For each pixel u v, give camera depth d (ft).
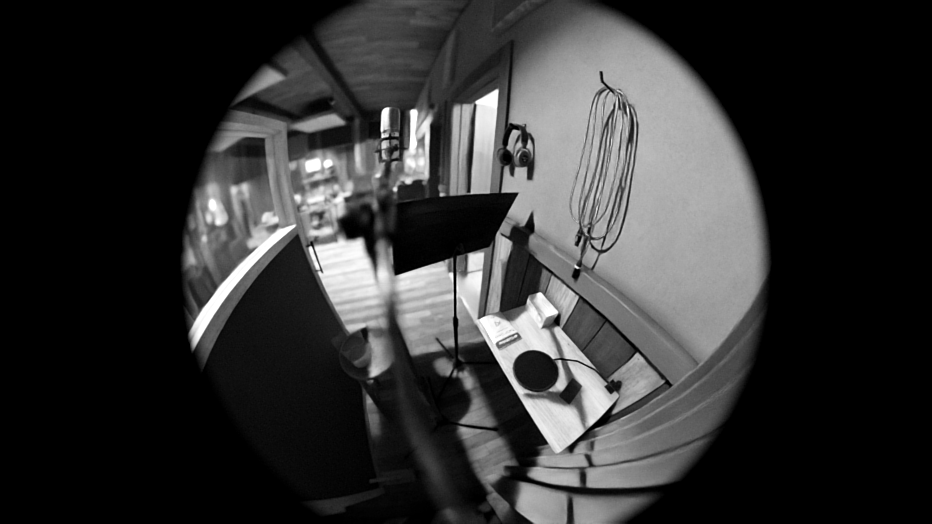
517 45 1.405
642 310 1.154
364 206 0.569
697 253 0.656
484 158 5.415
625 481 0.237
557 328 2.229
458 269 7.728
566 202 1.832
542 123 1.763
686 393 0.364
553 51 1.046
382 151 1.327
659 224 0.932
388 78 6.364
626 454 0.442
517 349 1.953
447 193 5.961
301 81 3.071
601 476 0.386
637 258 1.180
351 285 6.467
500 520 0.691
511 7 0.804
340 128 11.428
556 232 2.083
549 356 1.820
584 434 1.258
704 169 0.444
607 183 1.299
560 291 2.176
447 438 2.642
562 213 1.927
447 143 5.157
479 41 2.069
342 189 15.145
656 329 0.955
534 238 2.281
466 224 2.183
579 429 1.094
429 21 2.257
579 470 0.561
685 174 0.606
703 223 0.572
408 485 1.615
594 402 1.308
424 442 0.242
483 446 2.534
